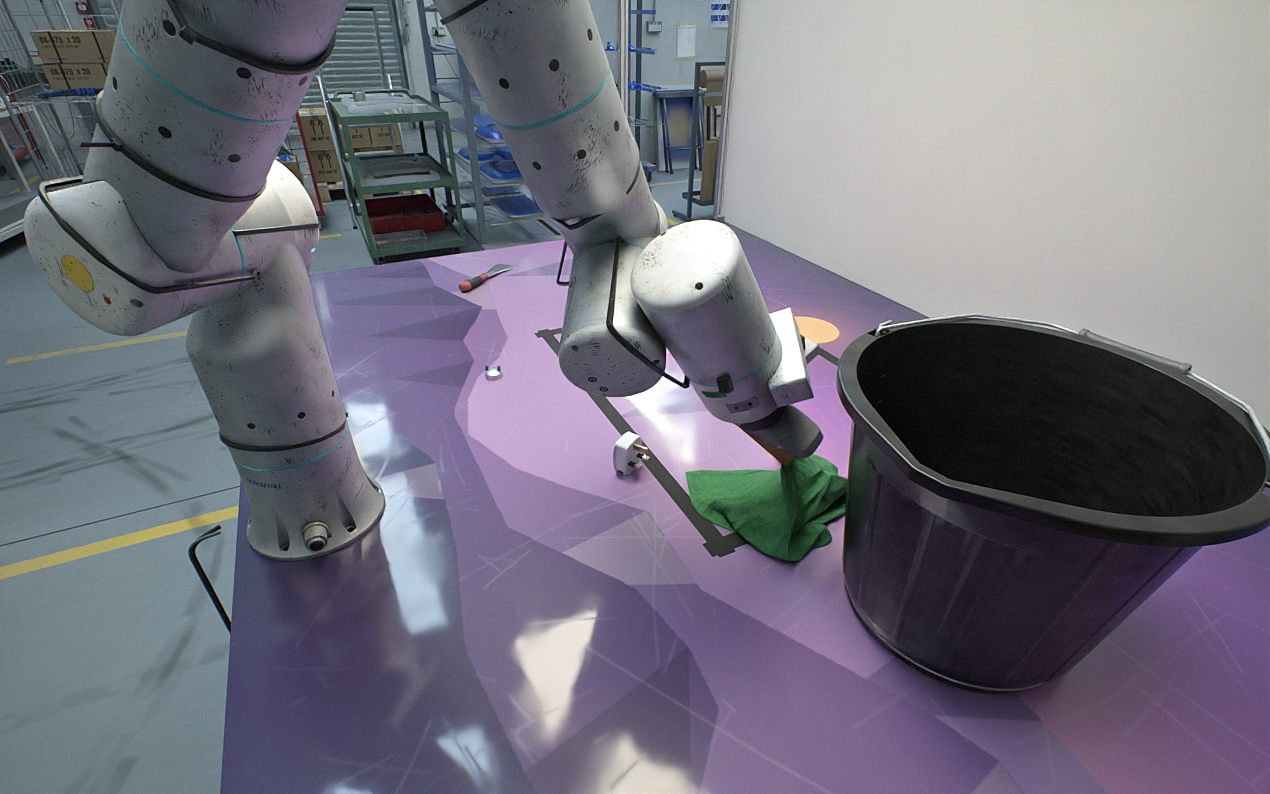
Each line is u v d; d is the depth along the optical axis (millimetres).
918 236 1292
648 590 685
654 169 5946
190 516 2006
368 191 3558
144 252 468
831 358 1153
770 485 797
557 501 808
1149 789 513
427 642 625
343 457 719
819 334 1240
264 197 570
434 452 895
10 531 1940
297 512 701
